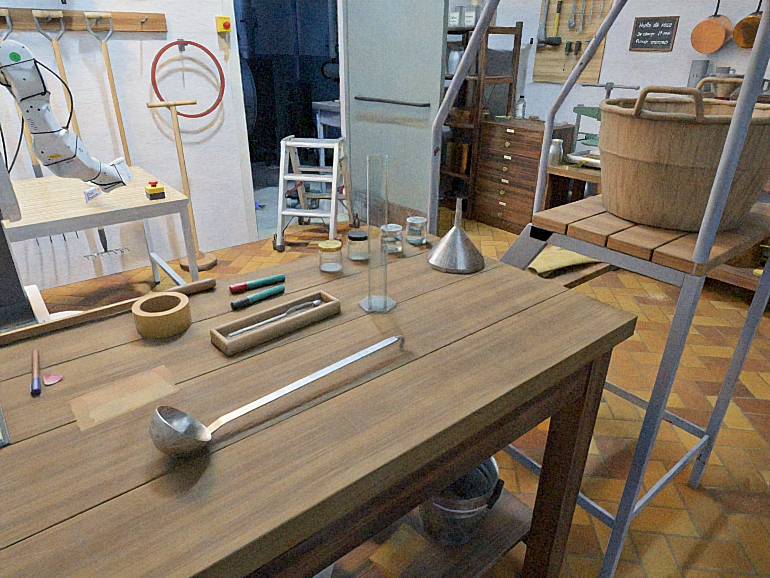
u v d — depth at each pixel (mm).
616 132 1201
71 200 2313
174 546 573
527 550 1406
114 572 545
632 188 1209
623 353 2551
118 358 914
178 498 634
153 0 3003
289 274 1250
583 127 4051
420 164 3695
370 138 3999
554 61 4075
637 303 3050
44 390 829
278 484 655
